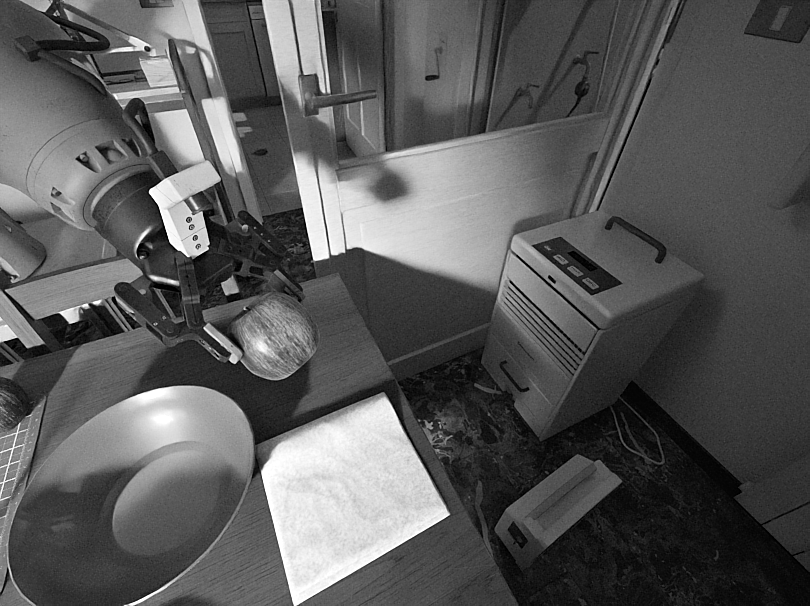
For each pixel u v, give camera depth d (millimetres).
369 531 455
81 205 301
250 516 470
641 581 1039
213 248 336
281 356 326
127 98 1309
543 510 928
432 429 1357
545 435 1229
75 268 677
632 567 1062
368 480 499
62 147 283
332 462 513
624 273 945
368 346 667
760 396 1044
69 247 866
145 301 297
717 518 1154
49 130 281
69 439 461
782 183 757
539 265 1001
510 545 1040
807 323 903
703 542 1107
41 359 639
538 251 1007
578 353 973
